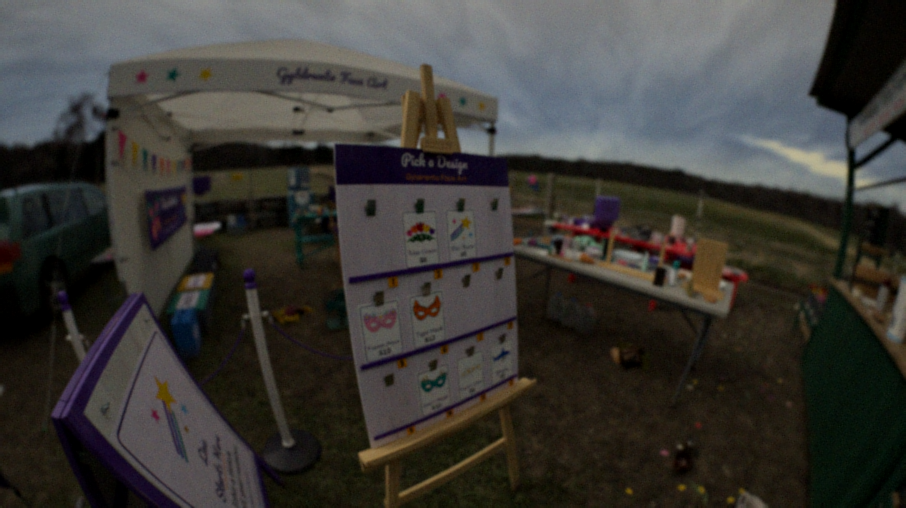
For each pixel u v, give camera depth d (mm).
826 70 709
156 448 376
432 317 803
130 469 266
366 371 696
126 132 1351
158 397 492
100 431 243
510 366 983
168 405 520
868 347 425
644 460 1109
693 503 770
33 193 1270
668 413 1403
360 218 690
